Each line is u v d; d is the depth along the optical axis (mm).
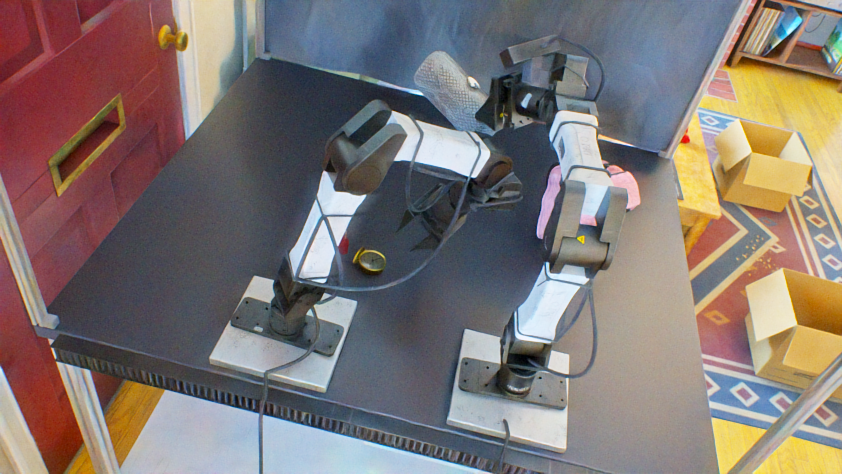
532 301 1078
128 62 1674
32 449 1642
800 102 4448
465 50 1859
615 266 1545
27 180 1395
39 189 1442
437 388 1216
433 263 1451
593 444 1186
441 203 1216
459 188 1173
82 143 1629
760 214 3395
